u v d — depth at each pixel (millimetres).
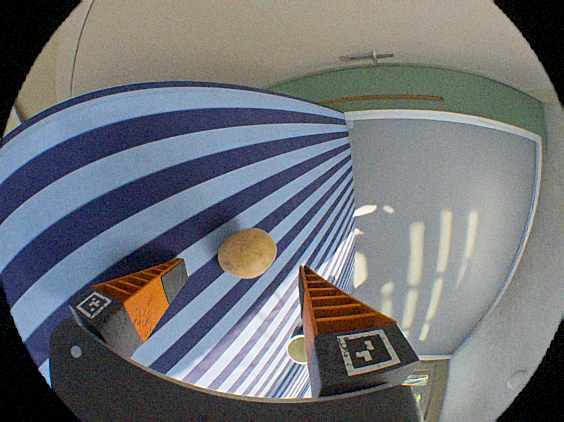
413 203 623
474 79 420
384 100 777
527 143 211
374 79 748
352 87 825
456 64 406
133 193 95
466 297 593
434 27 219
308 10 282
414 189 602
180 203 130
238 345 184
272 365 251
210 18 250
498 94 349
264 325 231
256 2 228
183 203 132
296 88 966
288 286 286
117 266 83
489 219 447
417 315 786
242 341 191
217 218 164
